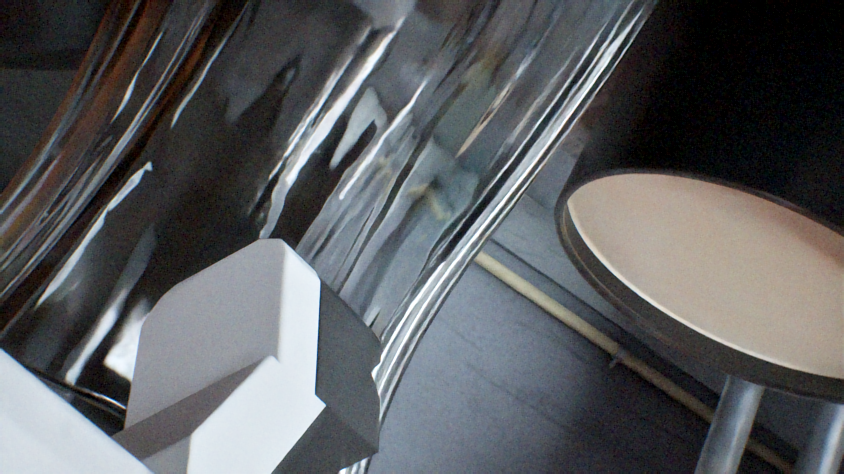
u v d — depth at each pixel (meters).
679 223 0.438
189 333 0.167
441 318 2.107
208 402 0.148
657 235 0.448
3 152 2.892
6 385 0.109
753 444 2.235
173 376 0.165
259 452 0.144
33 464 0.107
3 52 0.392
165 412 0.157
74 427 0.113
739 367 0.480
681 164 0.400
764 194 0.391
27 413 0.109
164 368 0.166
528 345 2.149
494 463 2.102
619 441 2.177
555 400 2.151
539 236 2.173
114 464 0.115
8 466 0.105
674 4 0.438
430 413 2.080
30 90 2.612
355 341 0.170
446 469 2.076
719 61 0.412
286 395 0.154
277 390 0.153
